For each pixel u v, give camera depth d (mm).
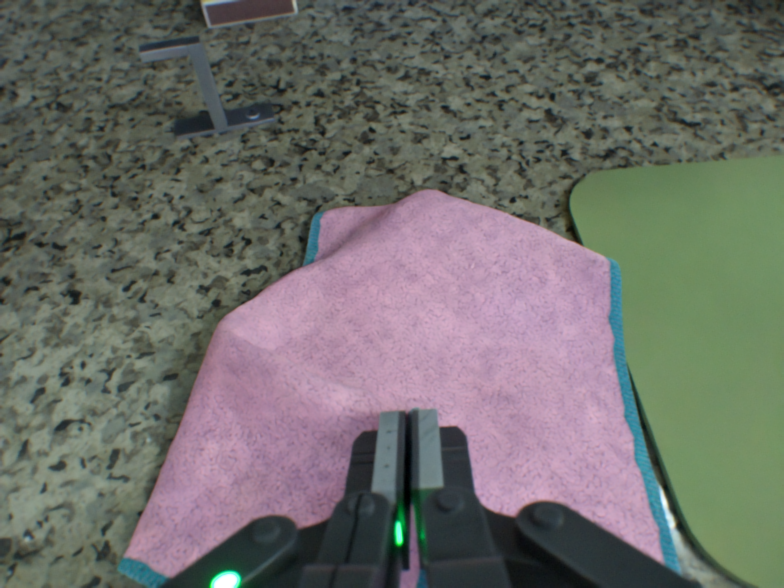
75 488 183
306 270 213
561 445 180
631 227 235
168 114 298
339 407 166
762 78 299
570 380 194
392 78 310
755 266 221
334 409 166
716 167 255
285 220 250
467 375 195
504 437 181
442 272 212
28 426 196
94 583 166
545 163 266
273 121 291
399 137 281
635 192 247
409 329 200
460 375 194
